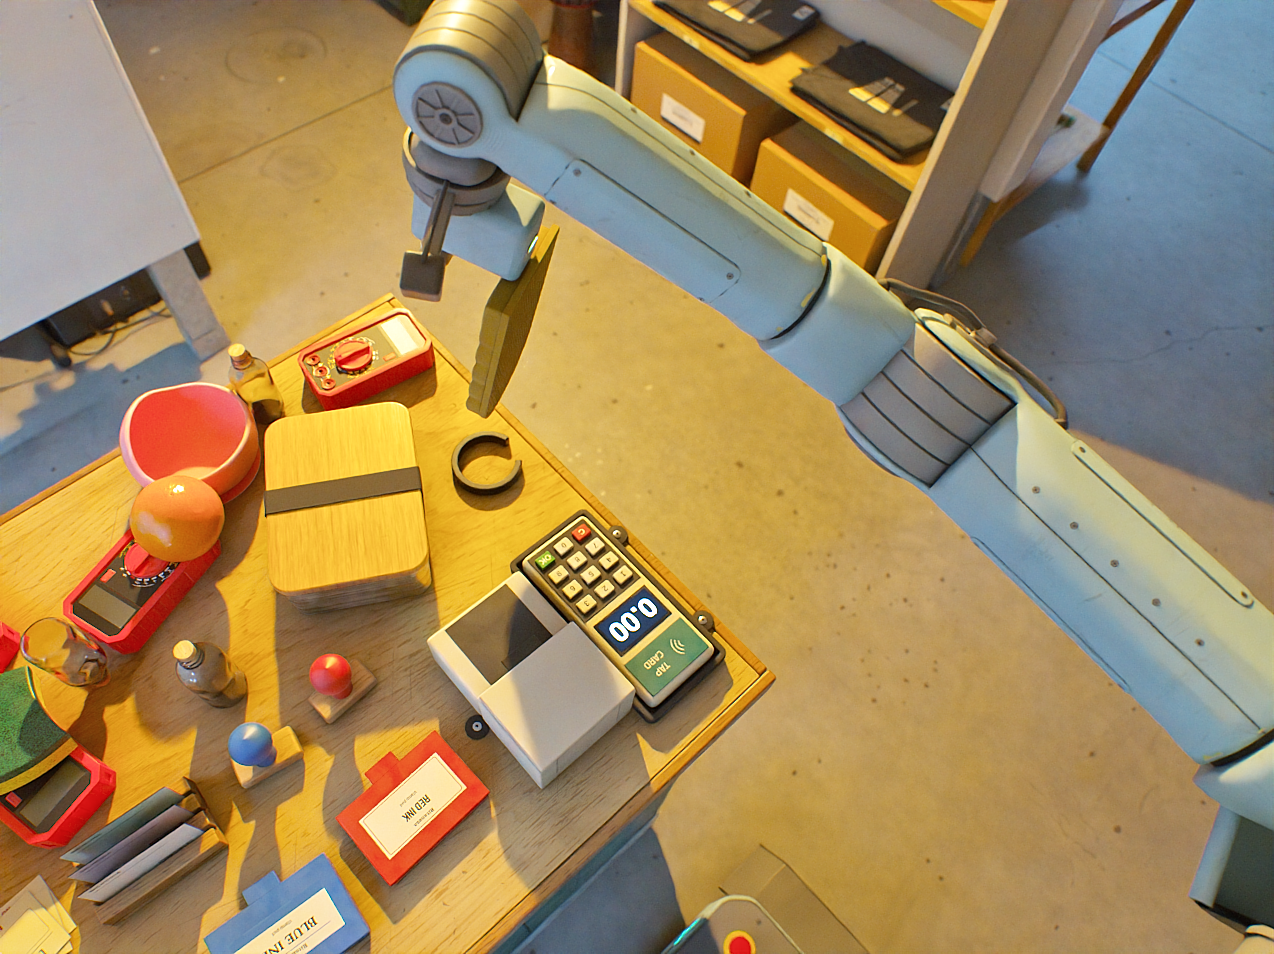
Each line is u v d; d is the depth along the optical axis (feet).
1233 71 9.721
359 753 2.331
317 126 8.205
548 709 2.199
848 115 5.897
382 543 2.408
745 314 1.776
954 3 4.801
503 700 2.205
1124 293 7.634
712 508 6.214
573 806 2.291
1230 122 9.166
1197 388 7.092
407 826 2.189
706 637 2.513
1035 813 5.200
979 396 1.733
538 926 4.330
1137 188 8.440
